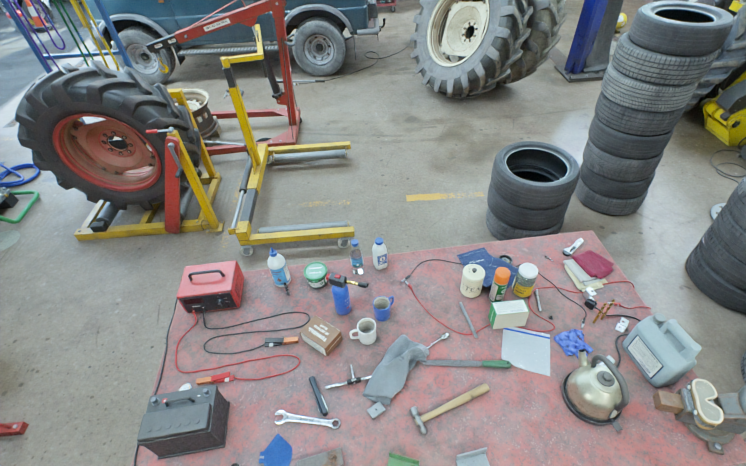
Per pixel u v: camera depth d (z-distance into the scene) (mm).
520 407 1544
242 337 1805
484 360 1687
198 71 6164
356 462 1427
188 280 1859
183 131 3285
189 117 3349
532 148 3227
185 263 3329
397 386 1591
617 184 3335
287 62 4035
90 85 2791
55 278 3260
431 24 5004
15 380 2639
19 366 2710
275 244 3451
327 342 1694
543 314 1837
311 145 4207
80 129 3160
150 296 3096
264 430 1516
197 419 1366
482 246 2153
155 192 3514
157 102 3059
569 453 1425
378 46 6650
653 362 1546
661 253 3230
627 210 3500
